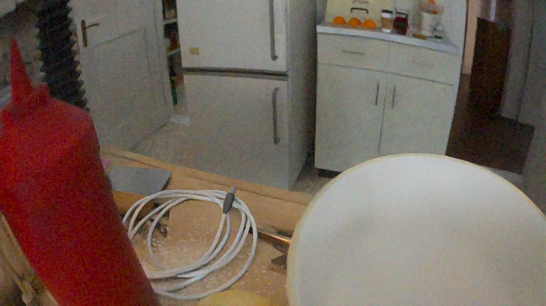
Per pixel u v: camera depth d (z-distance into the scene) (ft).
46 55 0.934
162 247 1.001
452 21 4.750
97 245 0.418
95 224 0.414
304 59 5.107
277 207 1.182
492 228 0.747
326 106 5.258
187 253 0.984
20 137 0.293
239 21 4.108
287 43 4.124
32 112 0.316
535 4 6.179
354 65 4.725
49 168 0.312
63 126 0.356
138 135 7.663
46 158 0.312
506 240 0.690
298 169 5.782
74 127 0.375
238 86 4.637
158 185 1.268
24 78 0.310
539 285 0.492
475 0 11.261
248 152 5.174
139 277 0.556
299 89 5.061
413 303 0.824
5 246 0.823
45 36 0.901
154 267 0.922
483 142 7.304
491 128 8.075
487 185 0.769
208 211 1.167
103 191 0.450
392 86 4.639
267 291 0.861
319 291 0.682
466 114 8.933
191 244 1.020
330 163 5.772
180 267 0.896
